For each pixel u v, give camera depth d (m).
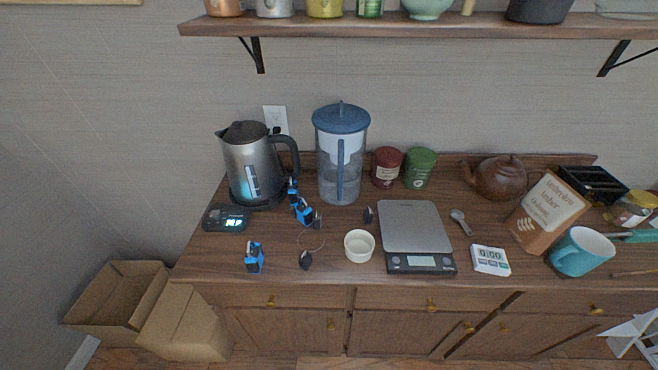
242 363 1.166
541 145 0.825
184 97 0.737
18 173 0.913
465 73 0.675
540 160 0.830
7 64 0.683
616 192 0.729
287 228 0.679
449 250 0.594
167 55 0.659
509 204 0.749
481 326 0.790
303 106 0.749
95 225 1.176
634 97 0.710
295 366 1.158
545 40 0.618
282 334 0.893
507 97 0.718
